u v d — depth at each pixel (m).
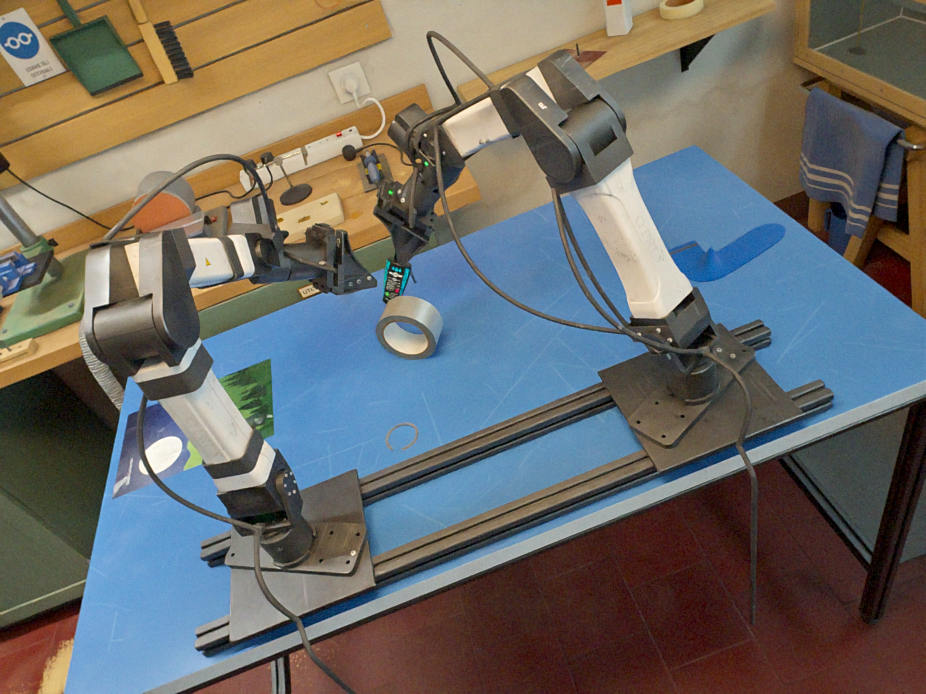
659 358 0.835
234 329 1.399
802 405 0.852
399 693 1.576
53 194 1.714
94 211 1.765
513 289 1.232
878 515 1.551
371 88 1.737
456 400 1.073
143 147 1.695
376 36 1.643
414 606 1.723
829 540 1.546
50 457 1.865
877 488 1.597
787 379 0.923
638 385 0.942
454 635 1.638
